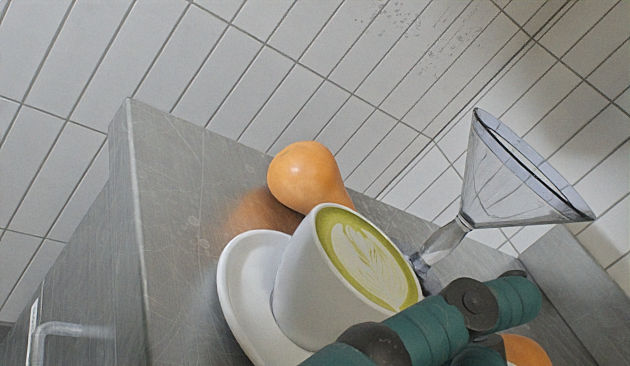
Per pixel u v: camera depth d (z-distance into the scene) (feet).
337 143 3.381
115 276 1.143
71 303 1.514
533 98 3.113
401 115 3.376
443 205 3.373
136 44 2.553
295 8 2.665
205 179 1.443
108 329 1.253
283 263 1.118
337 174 1.547
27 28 2.358
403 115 3.381
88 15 2.396
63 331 1.352
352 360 0.419
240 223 1.395
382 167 3.658
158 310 1.005
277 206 1.586
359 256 1.107
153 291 1.031
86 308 1.409
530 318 0.524
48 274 1.786
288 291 1.082
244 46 2.727
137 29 2.505
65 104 2.658
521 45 3.267
